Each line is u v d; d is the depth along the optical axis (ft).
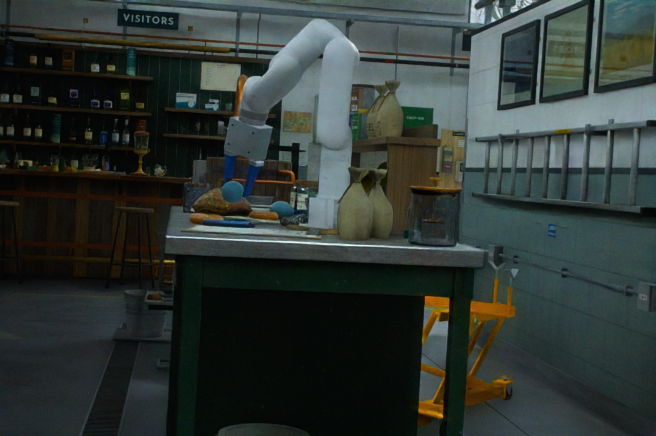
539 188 19.720
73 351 19.796
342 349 9.643
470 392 16.439
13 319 23.347
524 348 20.120
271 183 17.031
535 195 19.921
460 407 8.041
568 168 18.308
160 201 32.157
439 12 39.979
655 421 14.628
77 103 38.020
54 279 31.563
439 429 14.569
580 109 17.900
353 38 39.757
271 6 39.310
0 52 38.100
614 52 16.513
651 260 14.969
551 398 17.830
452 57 39.532
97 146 38.004
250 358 9.539
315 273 7.876
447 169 40.188
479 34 24.281
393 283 7.956
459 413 8.042
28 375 17.410
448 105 40.344
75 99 38.009
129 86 38.647
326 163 9.213
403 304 9.696
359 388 9.680
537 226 19.725
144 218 32.138
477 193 22.721
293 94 39.568
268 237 8.108
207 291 9.461
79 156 38.620
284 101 39.537
